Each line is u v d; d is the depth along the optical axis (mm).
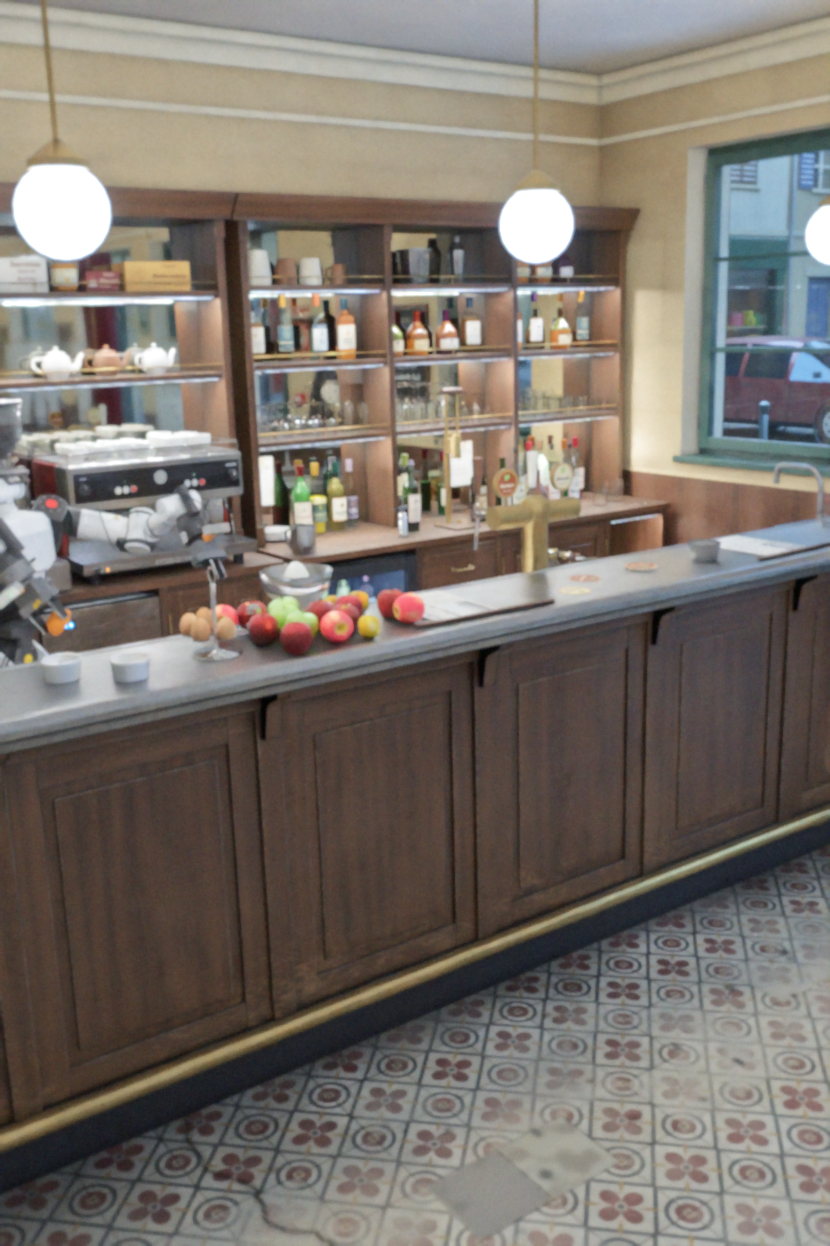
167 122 4787
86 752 2563
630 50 5396
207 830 2773
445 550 5277
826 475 5252
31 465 4663
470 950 3157
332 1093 2936
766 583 3588
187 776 2717
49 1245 2473
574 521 5657
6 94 4406
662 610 3448
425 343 5500
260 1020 2954
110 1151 2751
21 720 2326
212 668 2655
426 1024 3213
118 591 4406
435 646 2871
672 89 5647
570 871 3513
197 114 4852
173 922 2765
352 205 4994
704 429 5930
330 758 2937
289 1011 2985
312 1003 3038
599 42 5222
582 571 3560
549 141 5881
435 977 3096
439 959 3112
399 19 4729
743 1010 3237
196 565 3503
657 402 6038
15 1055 2581
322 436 5228
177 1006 2812
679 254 5770
